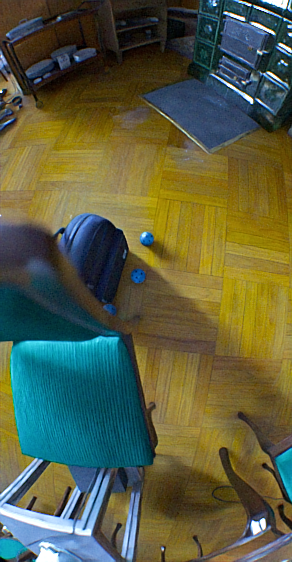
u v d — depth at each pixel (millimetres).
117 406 513
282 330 1016
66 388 502
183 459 901
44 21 713
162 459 902
